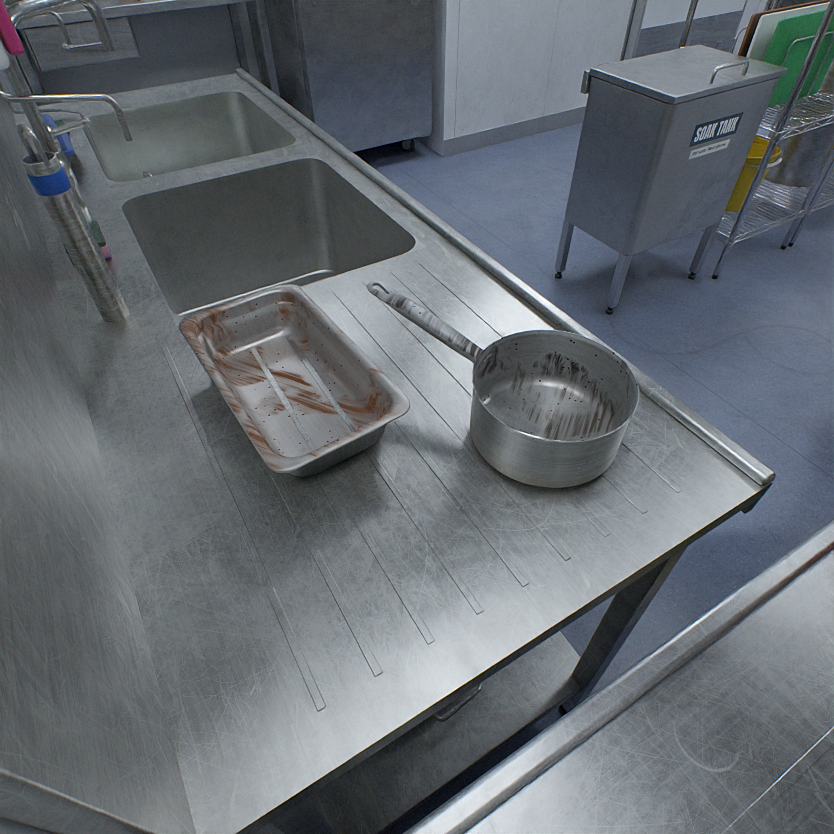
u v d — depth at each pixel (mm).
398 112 3144
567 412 702
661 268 2541
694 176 1992
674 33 3680
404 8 2817
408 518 604
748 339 2180
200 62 3245
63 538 406
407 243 1067
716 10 3745
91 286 808
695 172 1981
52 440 490
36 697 266
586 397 717
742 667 492
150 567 566
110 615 437
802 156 2558
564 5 3237
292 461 577
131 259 983
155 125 1598
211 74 3310
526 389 732
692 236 2739
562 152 3478
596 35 3475
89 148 1340
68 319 862
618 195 2012
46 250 989
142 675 453
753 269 2527
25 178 1148
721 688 480
